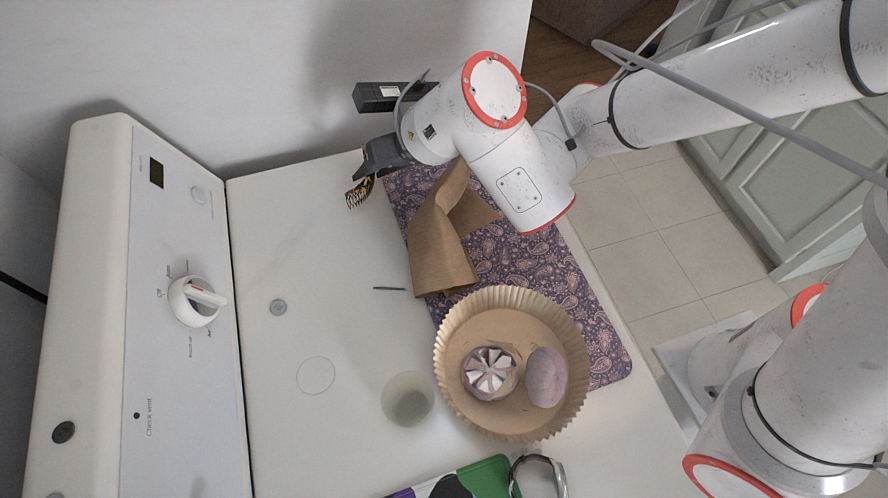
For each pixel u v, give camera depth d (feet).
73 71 1.980
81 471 1.306
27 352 2.020
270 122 2.518
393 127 2.833
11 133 2.122
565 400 1.936
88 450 1.334
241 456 1.814
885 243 0.729
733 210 6.074
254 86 2.306
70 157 1.899
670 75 0.744
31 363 2.026
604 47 0.912
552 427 1.822
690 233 5.910
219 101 2.316
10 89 1.961
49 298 1.587
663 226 5.964
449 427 1.904
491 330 2.101
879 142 4.008
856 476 1.254
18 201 2.212
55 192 2.464
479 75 1.462
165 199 2.032
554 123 1.680
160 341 1.676
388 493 1.782
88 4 1.790
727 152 5.629
